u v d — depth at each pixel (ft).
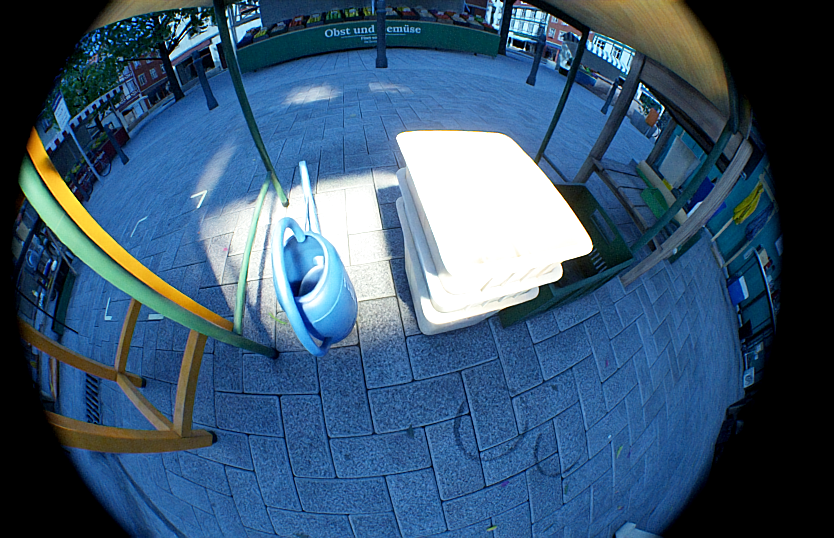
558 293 1.083
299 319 0.912
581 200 1.801
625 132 7.030
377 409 1.365
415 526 0.802
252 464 0.998
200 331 0.772
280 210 2.363
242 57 9.077
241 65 9.598
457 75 6.367
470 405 1.378
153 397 1.051
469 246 1.548
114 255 0.475
